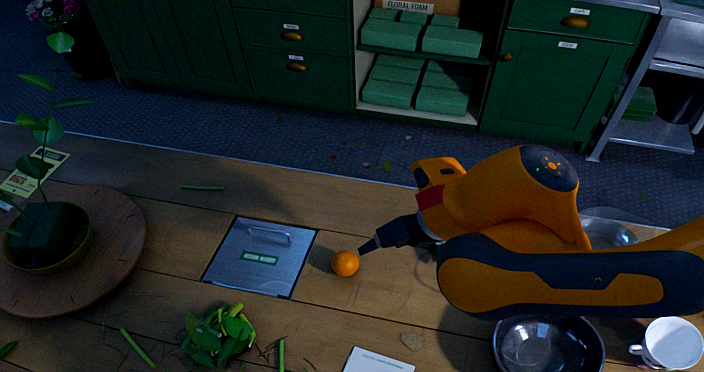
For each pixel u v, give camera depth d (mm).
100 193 1011
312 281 909
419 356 814
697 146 2358
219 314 831
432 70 2479
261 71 2330
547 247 512
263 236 979
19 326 844
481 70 2584
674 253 372
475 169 574
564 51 1883
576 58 1904
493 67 2040
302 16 2020
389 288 898
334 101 2382
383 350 822
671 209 2100
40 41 3060
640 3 1629
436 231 634
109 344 829
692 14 1597
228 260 942
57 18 2523
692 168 2260
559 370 788
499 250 476
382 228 697
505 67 2004
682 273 363
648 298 382
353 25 2026
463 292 491
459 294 495
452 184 611
